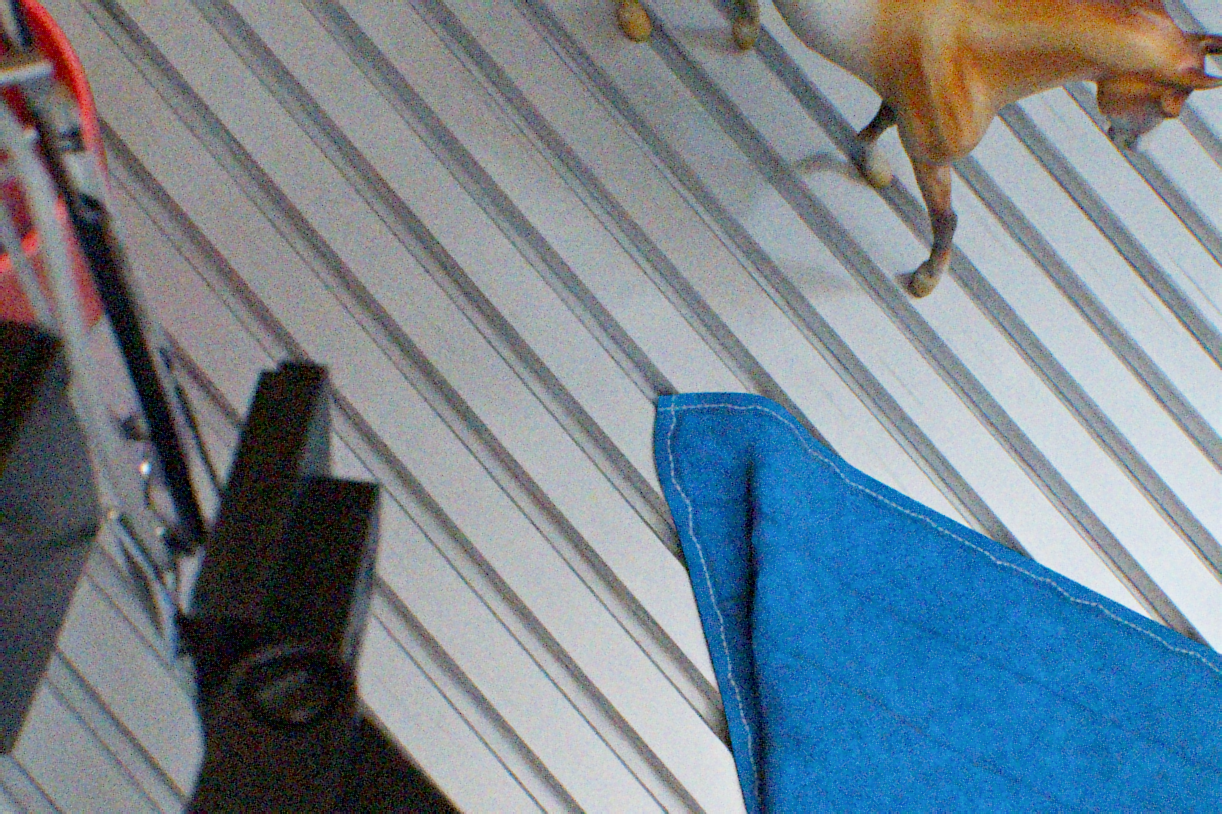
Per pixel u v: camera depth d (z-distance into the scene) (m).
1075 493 0.528
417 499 0.494
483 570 0.494
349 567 0.146
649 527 0.496
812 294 0.523
